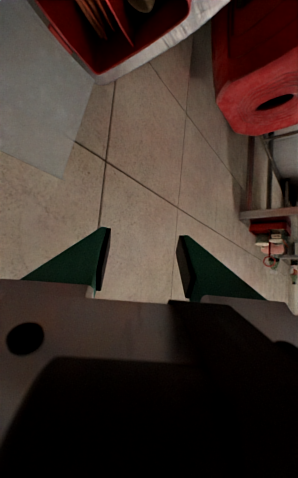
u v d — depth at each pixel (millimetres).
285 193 2326
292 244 2675
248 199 1198
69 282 79
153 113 640
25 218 368
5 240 345
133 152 573
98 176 484
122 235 540
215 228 995
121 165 540
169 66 705
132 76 572
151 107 633
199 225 870
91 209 469
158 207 657
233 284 89
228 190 1123
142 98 602
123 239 542
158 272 656
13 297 54
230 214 1146
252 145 1234
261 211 1128
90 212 467
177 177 742
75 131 442
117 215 527
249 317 57
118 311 54
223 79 693
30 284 74
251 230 1218
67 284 75
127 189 555
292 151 1914
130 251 562
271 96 706
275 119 789
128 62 405
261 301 80
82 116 455
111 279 512
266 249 1376
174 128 727
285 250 2245
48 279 79
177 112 742
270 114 772
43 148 392
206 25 900
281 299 2334
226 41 685
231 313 53
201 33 874
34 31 390
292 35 599
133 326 51
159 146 662
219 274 93
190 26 351
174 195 727
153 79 640
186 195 791
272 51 617
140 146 595
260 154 1646
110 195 511
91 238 104
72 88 438
